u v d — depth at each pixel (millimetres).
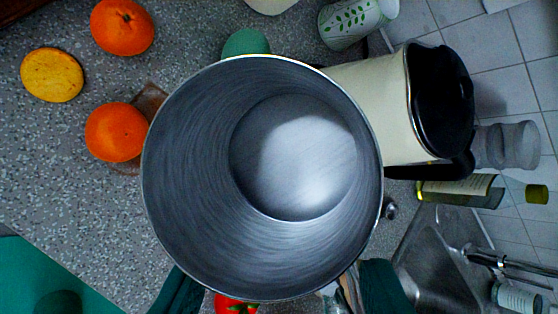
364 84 329
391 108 303
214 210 162
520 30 465
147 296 349
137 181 347
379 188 100
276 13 449
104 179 328
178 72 377
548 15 433
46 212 300
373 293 108
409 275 910
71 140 313
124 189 339
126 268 338
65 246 307
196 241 129
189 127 137
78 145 316
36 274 988
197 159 158
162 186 123
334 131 221
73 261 311
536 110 531
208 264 121
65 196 309
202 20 396
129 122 296
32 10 282
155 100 360
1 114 283
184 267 112
